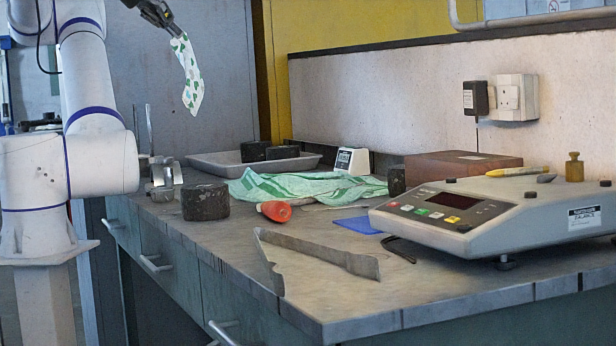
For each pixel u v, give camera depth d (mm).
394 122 2151
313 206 1760
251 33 2804
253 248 1377
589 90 1448
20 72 9864
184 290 1656
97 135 2034
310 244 1277
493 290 1027
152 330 2767
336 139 2505
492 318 1072
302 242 1300
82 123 2067
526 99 1573
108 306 2706
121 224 2328
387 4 2981
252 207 1801
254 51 2936
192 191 1659
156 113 2711
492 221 1092
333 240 1398
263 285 1133
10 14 2298
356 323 960
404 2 3006
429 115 1982
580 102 1475
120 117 2143
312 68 2619
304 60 2674
